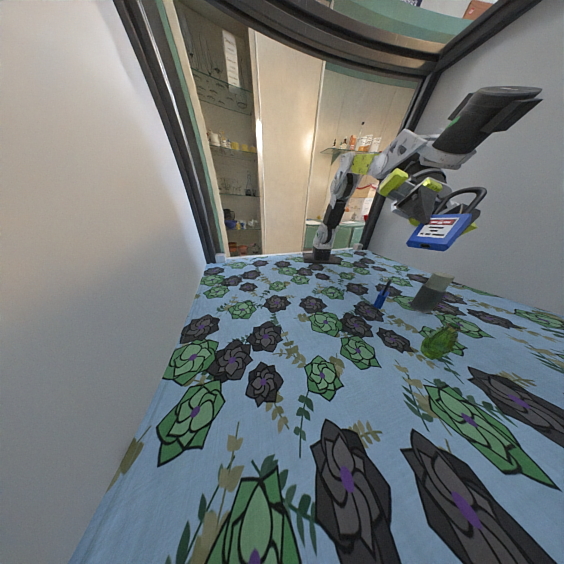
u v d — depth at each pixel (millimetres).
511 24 512
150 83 412
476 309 450
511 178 485
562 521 194
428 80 603
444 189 249
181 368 267
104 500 179
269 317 376
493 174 506
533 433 240
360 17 1287
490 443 223
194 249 499
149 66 410
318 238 666
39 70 180
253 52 1159
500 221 498
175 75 1370
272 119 1314
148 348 228
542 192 455
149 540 162
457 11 1847
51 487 143
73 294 149
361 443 202
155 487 179
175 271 336
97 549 164
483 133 246
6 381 119
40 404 132
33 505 137
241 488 175
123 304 194
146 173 295
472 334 369
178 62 1068
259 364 273
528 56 485
